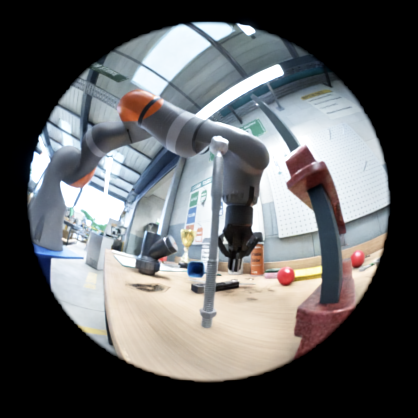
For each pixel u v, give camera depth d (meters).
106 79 1.140
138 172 4.919
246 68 1.346
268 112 0.128
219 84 1.807
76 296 0.446
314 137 0.505
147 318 0.072
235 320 0.090
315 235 0.388
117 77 0.736
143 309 0.088
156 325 0.064
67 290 0.407
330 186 0.055
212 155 1.298
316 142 0.490
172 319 0.083
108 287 0.105
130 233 2.867
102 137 0.254
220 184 0.152
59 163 0.187
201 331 0.067
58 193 0.199
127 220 4.014
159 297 0.139
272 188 0.635
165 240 0.316
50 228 0.147
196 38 0.769
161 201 4.408
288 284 0.217
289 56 0.733
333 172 0.382
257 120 1.001
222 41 0.754
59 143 2.258
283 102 0.823
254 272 0.428
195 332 0.065
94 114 1.992
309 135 0.536
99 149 0.273
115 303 0.075
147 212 3.843
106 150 0.300
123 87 1.568
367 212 0.197
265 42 0.619
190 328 0.071
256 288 0.231
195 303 0.141
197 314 0.104
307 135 0.548
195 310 0.116
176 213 1.317
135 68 1.188
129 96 0.191
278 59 0.917
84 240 3.790
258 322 0.078
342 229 0.113
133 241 2.867
